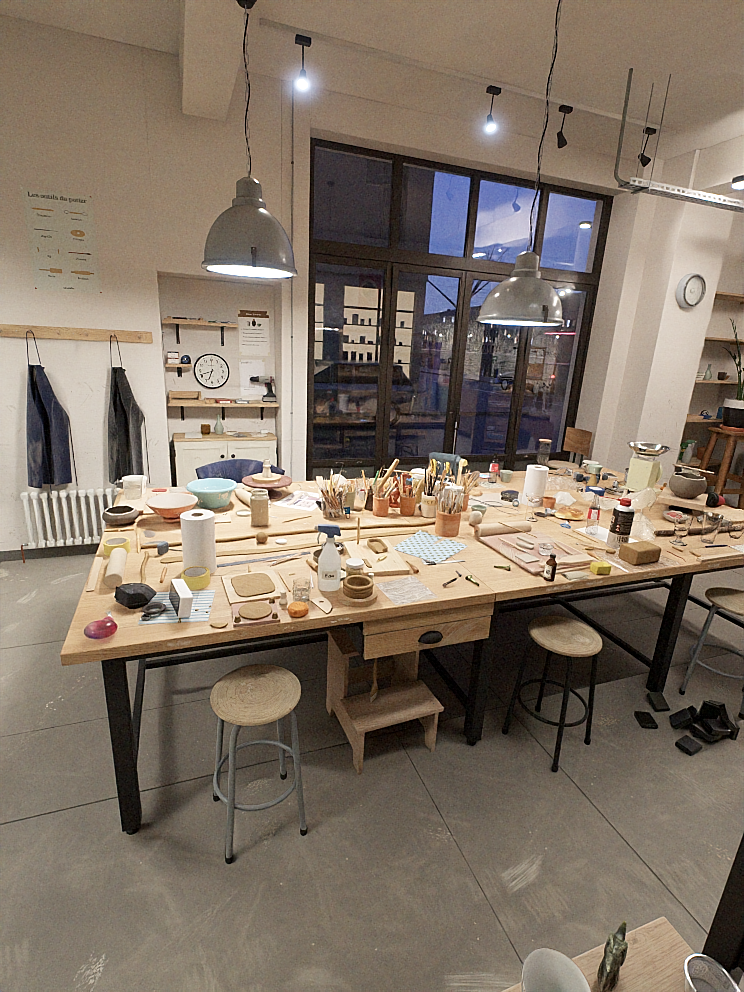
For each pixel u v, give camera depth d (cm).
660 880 171.9
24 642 281.6
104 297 349.5
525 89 343.9
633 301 487.4
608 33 279.9
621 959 68.0
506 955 148.0
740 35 275.6
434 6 265.3
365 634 180.4
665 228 457.5
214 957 143.9
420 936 151.6
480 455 516.4
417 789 201.7
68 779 197.9
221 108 323.6
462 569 213.4
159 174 340.0
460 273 451.9
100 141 324.2
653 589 386.8
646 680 277.4
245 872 167.1
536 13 266.6
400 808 193.1
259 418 440.8
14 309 334.1
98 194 331.8
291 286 388.0
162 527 241.6
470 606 193.7
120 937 147.4
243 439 410.3
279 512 271.0
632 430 503.2
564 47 294.9
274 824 184.1
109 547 206.8
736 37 277.5
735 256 523.9
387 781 204.7
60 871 164.4
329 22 283.4
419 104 374.3
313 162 386.0
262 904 157.9
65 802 188.3
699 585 397.9
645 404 490.1
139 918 152.4
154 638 154.0
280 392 415.1
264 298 413.9
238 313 410.4
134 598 168.7
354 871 169.2
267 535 229.8
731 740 236.8
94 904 155.5
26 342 341.6
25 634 288.9
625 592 346.7
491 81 334.7
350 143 388.2
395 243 424.4
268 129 354.1
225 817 185.8
